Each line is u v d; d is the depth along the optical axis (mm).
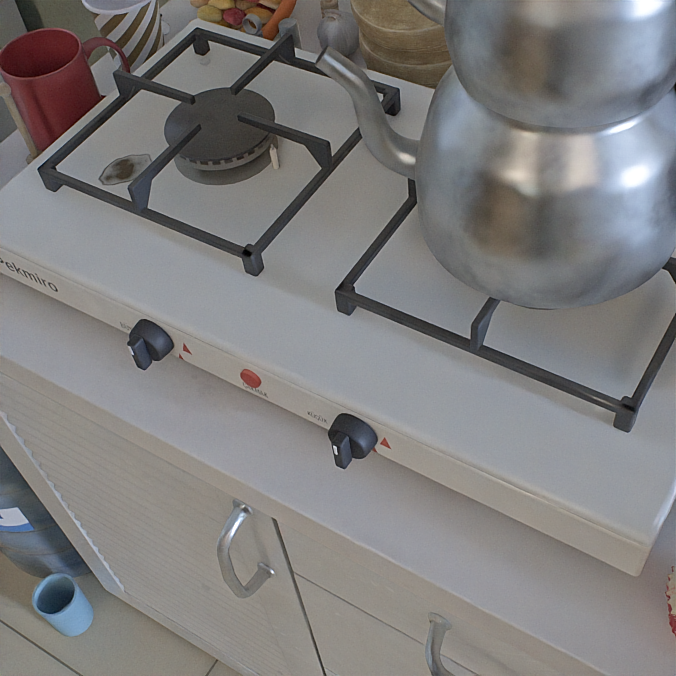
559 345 650
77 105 893
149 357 722
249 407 727
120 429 753
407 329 671
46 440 1007
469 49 508
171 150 742
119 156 818
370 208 750
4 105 1471
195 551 1003
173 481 868
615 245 559
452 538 644
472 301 681
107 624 1537
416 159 625
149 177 731
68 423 919
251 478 688
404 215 710
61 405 867
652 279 678
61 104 882
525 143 533
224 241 708
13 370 796
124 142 829
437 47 887
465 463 609
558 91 491
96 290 730
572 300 593
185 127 782
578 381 630
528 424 613
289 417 718
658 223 564
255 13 1008
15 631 1544
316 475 684
